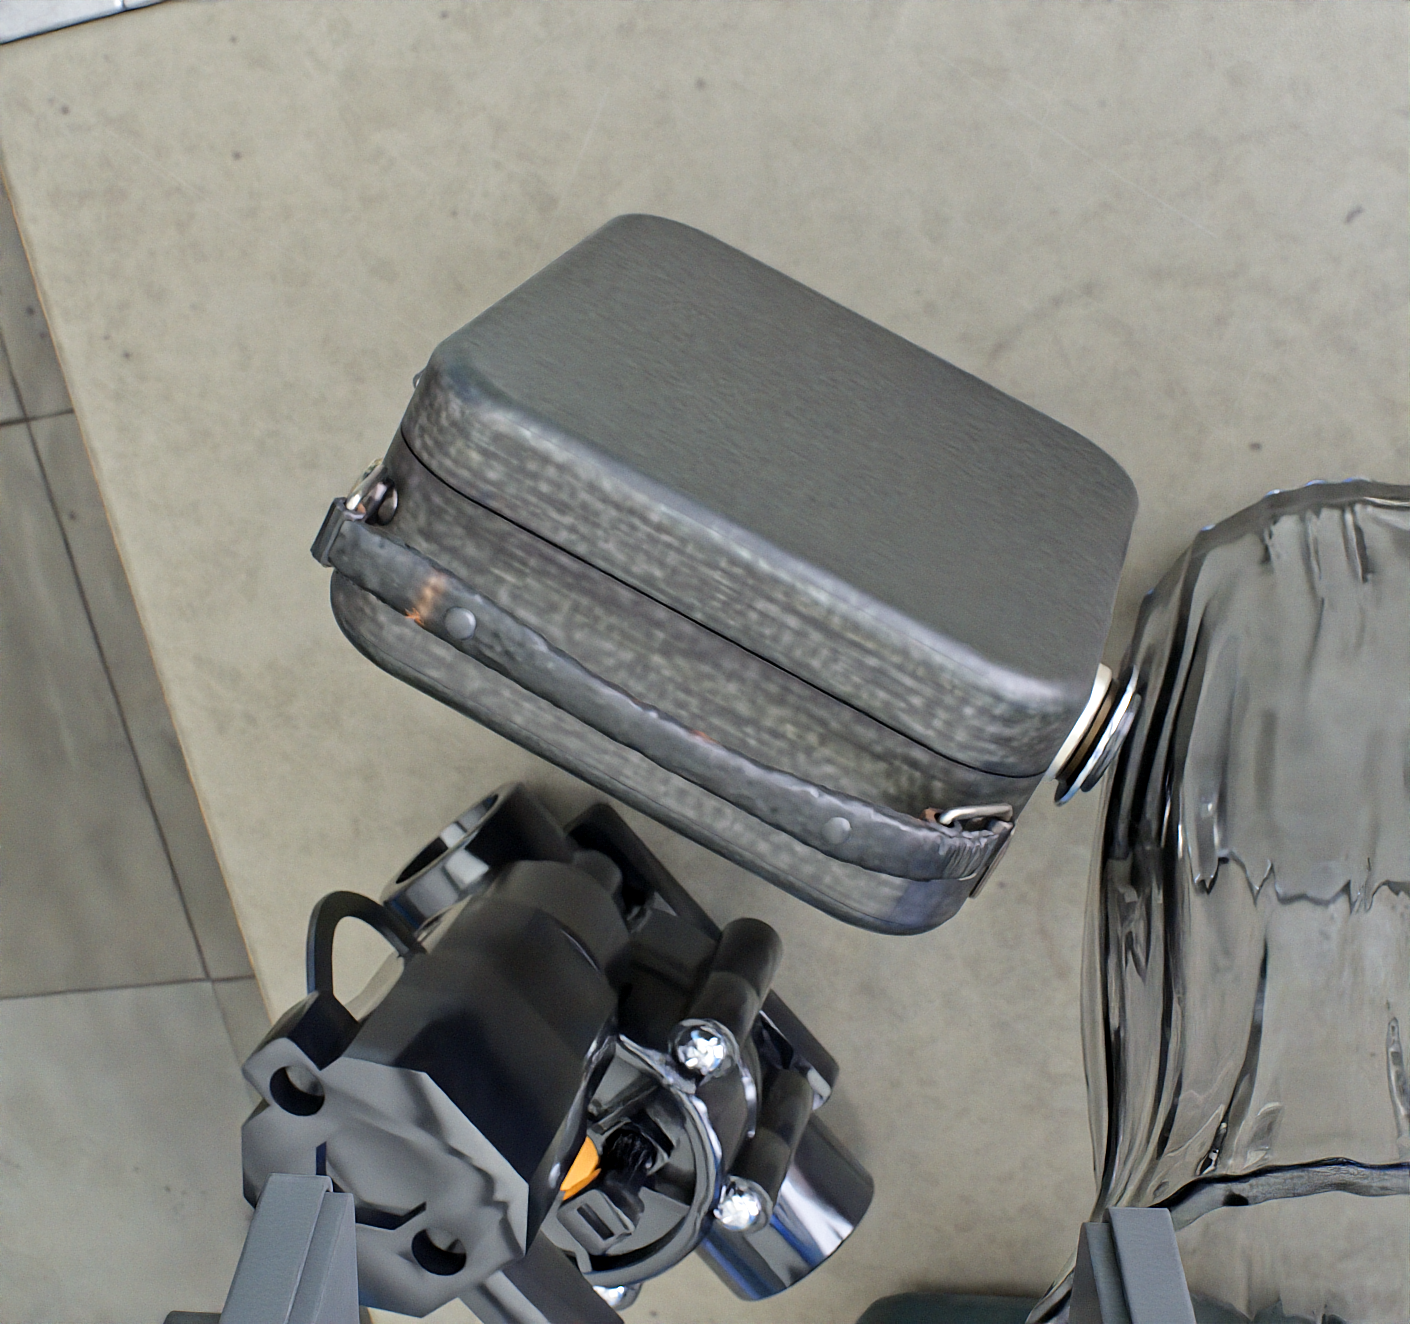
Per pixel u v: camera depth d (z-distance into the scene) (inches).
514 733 13.05
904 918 12.98
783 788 11.96
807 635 12.42
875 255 16.31
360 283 17.27
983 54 15.67
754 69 16.07
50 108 17.37
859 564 12.65
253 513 18.13
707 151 16.34
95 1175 68.06
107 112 17.28
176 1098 66.35
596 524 12.48
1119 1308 7.52
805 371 14.84
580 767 13.02
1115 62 15.49
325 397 17.65
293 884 19.20
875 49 15.83
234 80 16.96
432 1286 14.05
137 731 62.36
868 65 15.88
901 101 15.91
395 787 18.66
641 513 12.40
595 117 16.44
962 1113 18.48
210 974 64.52
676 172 16.44
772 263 16.50
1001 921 17.83
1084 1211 18.53
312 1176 8.03
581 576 12.61
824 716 12.55
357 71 16.72
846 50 15.88
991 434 15.38
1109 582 14.10
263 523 18.14
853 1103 18.68
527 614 12.76
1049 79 15.63
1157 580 16.64
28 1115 67.89
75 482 60.23
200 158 17.23
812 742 12.62
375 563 12.23
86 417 18.19
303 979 19.50
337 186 17.06
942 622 12.48
